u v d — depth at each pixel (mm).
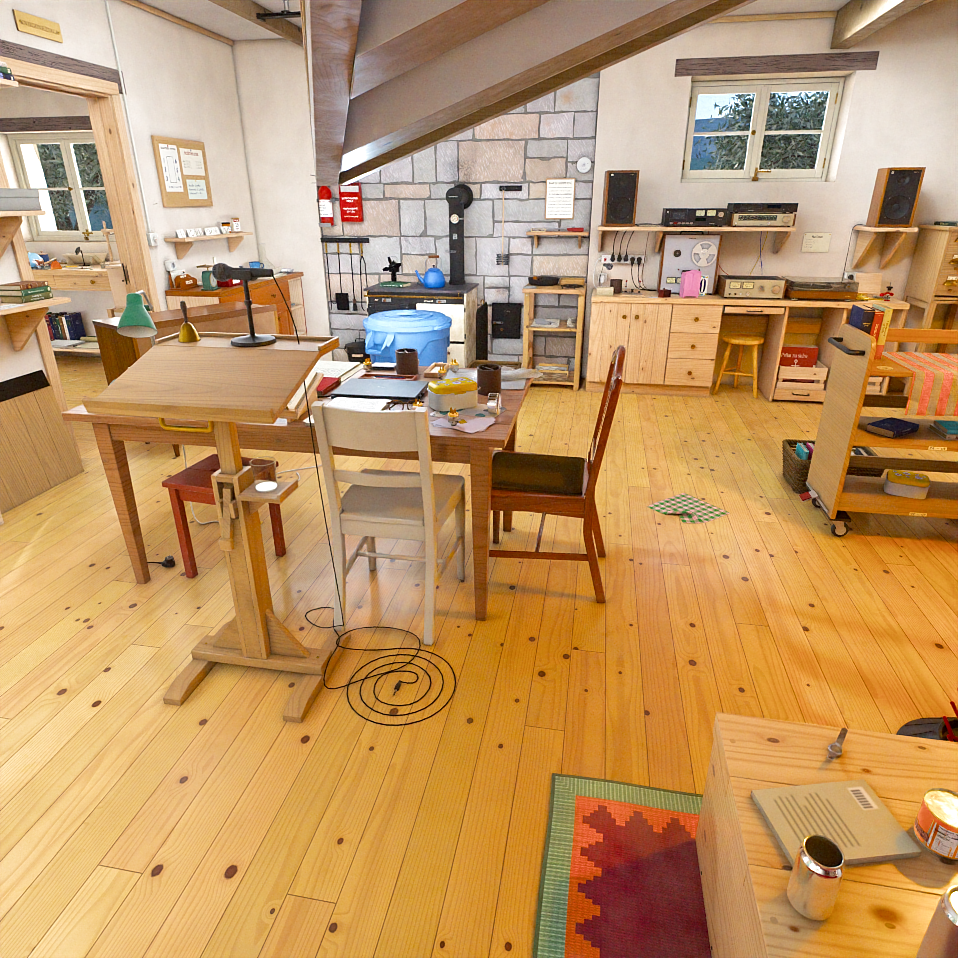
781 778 1273
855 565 2772
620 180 4719
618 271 5273
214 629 2374
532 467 2595
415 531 2201
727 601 2528
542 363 5585
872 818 1174
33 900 1458
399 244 5535
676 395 5155
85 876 1510
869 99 4532
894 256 4875
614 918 1412
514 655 2234
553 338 5600
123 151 4055
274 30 4447
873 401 3070
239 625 2066
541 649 2263
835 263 4965
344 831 1615
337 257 5665
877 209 4513
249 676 2140
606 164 4988
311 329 5952
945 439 2809
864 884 1076
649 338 4959
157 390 1709
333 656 2172
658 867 1518
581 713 1982
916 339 2933
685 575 2703
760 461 3866
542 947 1357
